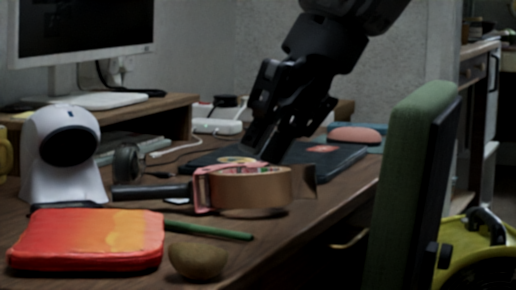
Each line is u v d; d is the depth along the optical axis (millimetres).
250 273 1185
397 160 1374
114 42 1938
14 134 1665
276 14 2978
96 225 1212
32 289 1074
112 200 1425
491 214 2657
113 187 1439
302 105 1142
